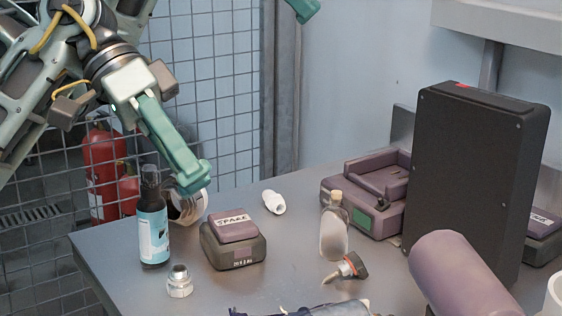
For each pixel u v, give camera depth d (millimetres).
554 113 979
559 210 969
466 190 776
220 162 2029
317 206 1021
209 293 802
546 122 730
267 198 1004
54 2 633
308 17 817
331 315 683
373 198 943
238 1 1711
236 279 830
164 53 2221
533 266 872
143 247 837
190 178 611
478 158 751
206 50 1939
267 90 1514
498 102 727
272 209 986
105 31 642
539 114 715
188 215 936
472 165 760
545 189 981
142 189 809
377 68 1295
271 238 927
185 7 1997
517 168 719
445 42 1129
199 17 1930
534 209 909
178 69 2150
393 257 886
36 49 633
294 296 799
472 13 1012
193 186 656
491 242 768
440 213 817
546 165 972
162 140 610
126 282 821
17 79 648
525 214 775
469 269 503
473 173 762
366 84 1335
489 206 757
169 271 845
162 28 2187
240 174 1927
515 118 701
